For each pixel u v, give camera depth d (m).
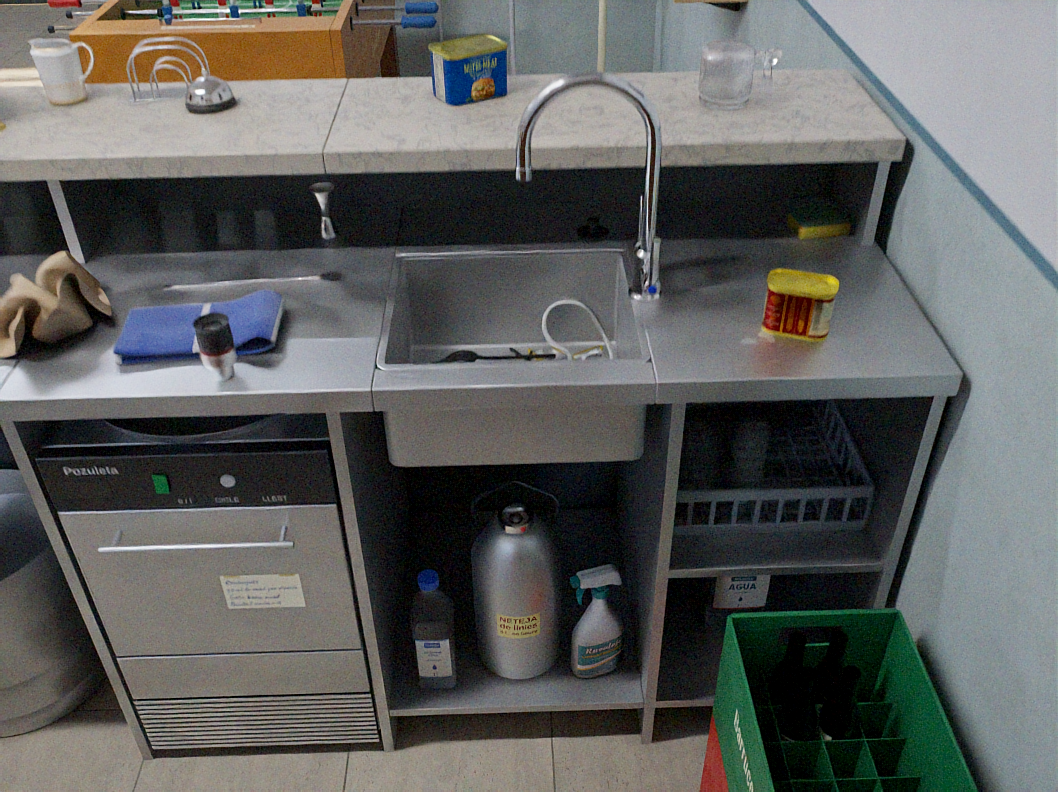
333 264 1.659
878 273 1.614
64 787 1.871
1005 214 1.296
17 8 6.224
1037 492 1.234
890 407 1.609
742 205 1.822
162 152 1.546
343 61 2.778
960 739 1.471
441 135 1.590
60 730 1.972
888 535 1.632
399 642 1.991
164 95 1.742
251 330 1.430
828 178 1.824
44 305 1.459
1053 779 1.214
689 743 1.933
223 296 1.578
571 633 2.004
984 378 1.366
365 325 1.504
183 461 1.470
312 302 1.560
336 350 1.450
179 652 1.728
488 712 1.874
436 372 1.401
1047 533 1.213
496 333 1.771
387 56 4.098
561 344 1.785
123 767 1.904
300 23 2.773
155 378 1.397
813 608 2.050
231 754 1.924
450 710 1.867
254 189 1.803
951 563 1.486
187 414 1.387
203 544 1.520
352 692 1.829
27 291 1.452
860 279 1.599
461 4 4.233
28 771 1.899
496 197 1.826
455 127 1.617
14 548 1.899
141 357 1.426
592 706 1.873
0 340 1.465
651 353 1.435
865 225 1.673
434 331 1.765
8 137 1.603
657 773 1.881
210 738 1.880
